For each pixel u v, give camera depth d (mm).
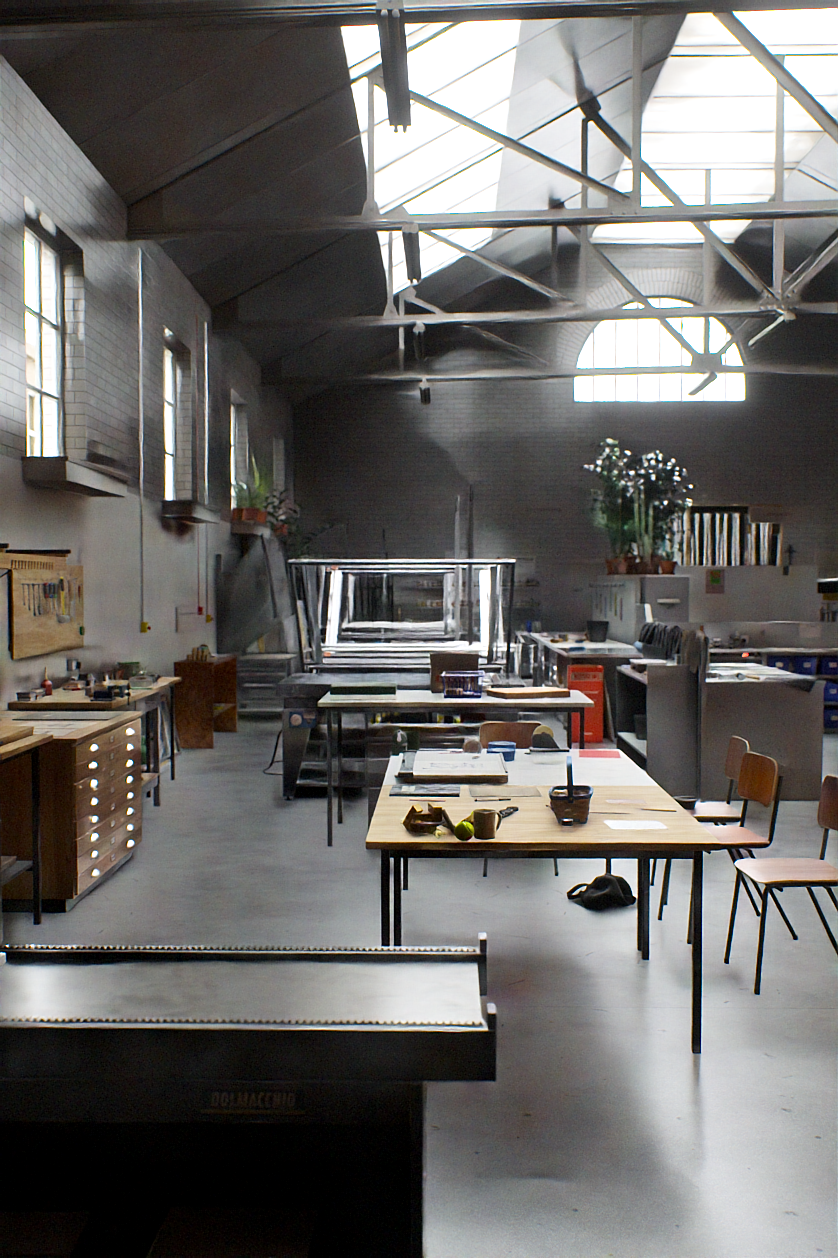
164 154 9860
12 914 6057
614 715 13057
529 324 21842
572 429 21892
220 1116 2036
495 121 13197
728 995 4851
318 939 5624
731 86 14963
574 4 6455
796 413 21797
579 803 4440
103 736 6533
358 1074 2034
